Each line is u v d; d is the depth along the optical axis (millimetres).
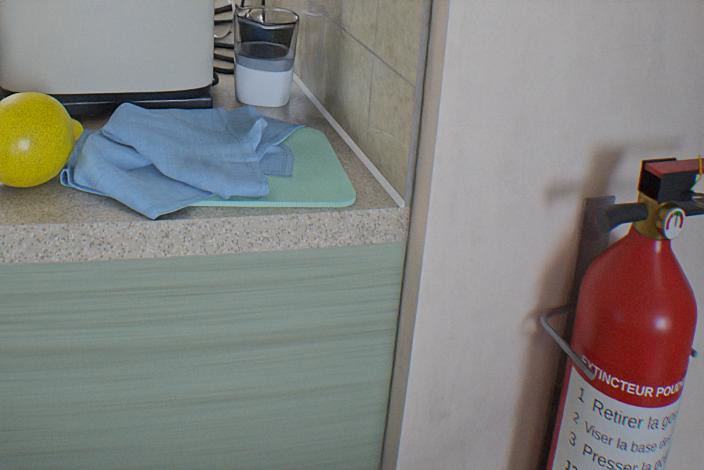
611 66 675
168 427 679
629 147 697
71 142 689
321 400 709
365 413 723
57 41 811
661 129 702
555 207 690
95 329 647
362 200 698
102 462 672
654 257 608
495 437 727
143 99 848
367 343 708
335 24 879
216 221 652
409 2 684
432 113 656
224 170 701
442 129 648
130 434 673
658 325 586
